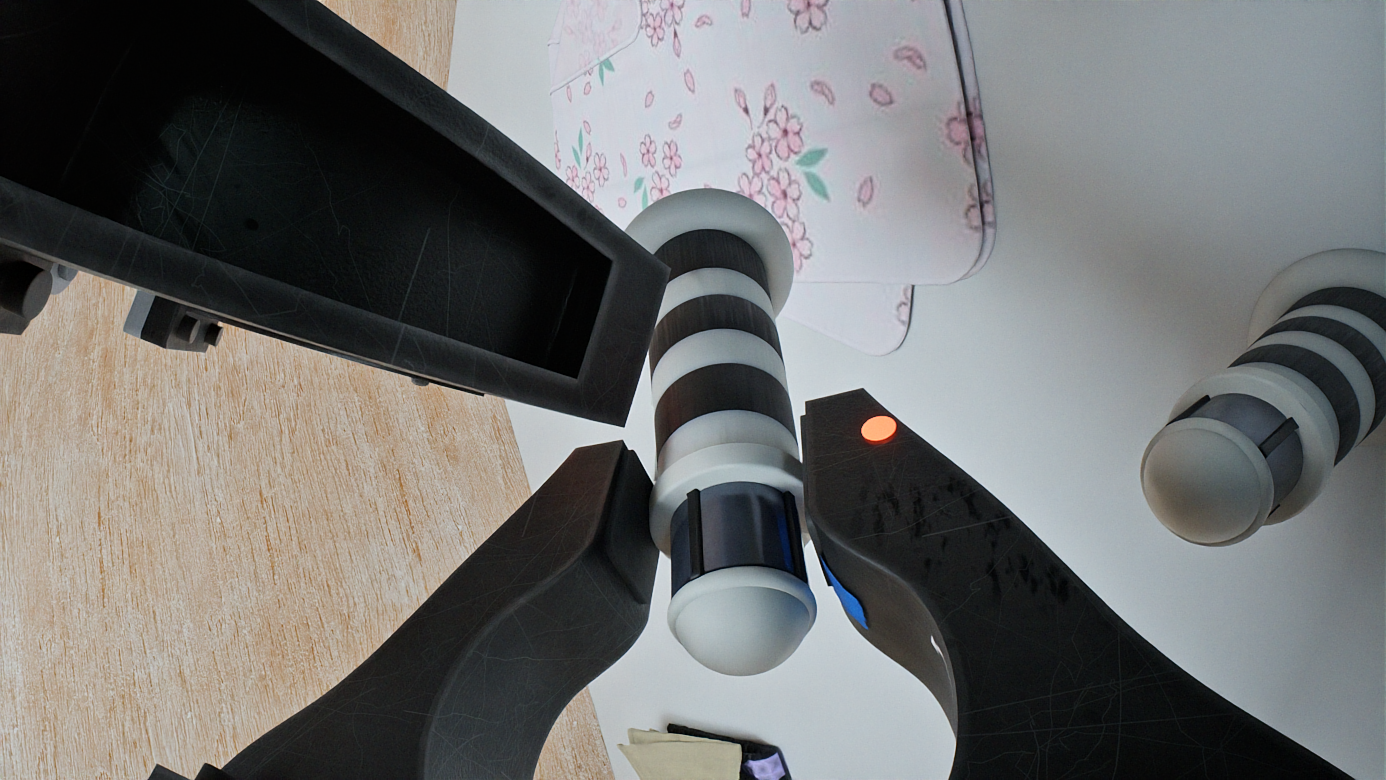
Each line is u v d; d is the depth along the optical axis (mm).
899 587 53
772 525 76
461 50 784
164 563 643
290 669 594
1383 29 69
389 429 766
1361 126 76
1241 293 104
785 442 89
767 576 69
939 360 202
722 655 68
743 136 292
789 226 270
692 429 94
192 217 56
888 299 221
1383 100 71
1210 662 105
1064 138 148
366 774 62
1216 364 110
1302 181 88
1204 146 109
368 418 771
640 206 398
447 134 54
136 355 788
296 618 626
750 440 88
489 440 768
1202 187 111
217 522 678
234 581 642
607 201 441
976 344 186
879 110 211
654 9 345
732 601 69
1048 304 158
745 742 325
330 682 590
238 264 56
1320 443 54
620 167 416
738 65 286
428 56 831
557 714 82
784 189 270
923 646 54
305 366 804
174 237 55
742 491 81
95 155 54
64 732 522
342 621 629
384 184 61
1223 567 105
